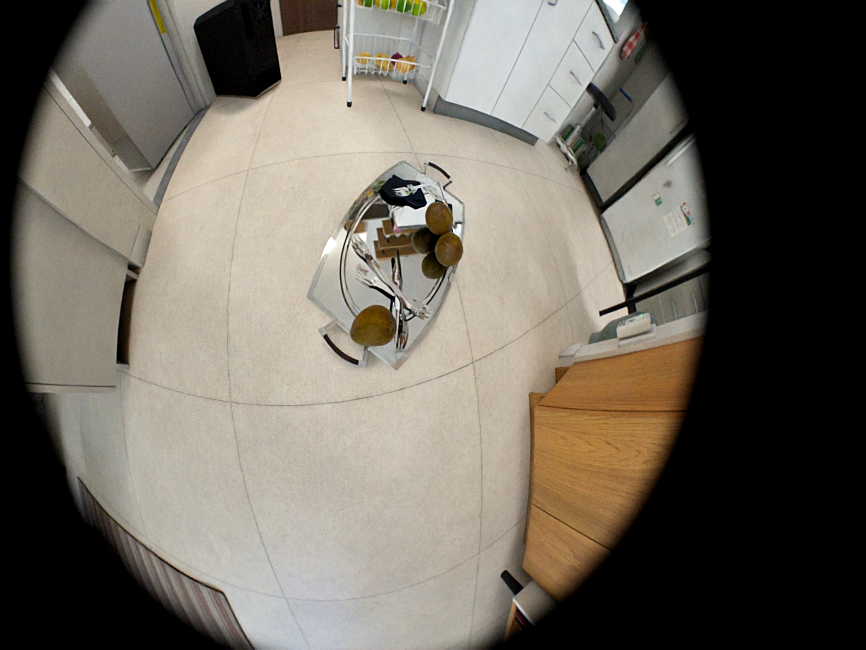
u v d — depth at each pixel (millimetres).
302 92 738
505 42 338
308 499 246
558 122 570
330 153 572
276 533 191
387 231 481
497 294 443
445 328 405
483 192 576
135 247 339
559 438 167
